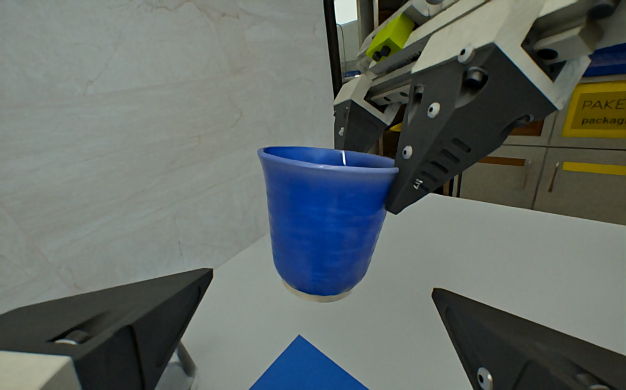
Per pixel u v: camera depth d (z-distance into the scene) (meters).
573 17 0.074
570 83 0.089
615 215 0.972
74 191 0.331
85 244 0.349
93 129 0.333
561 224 0.471
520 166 1.103
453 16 0.103
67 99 0.310
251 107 0.506
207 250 0.491
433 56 0.105
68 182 0.325
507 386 0.068
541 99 0.088
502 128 0.095
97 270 0.365
